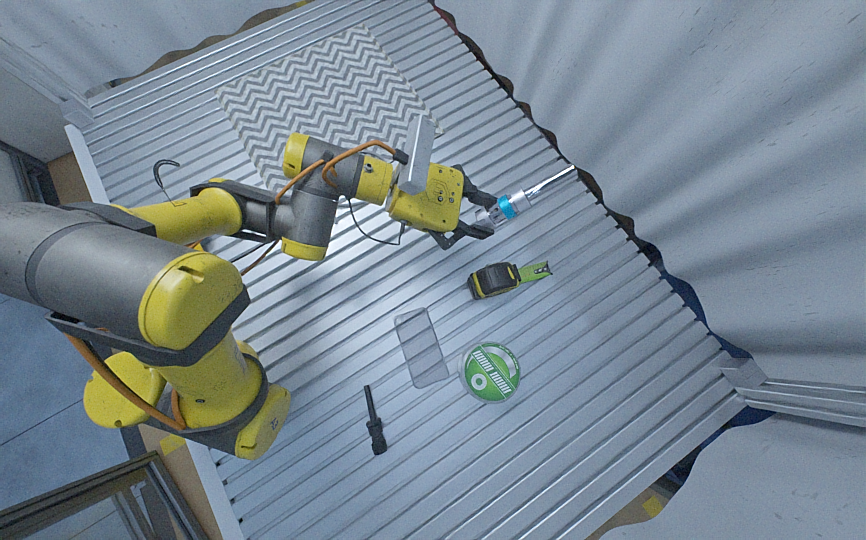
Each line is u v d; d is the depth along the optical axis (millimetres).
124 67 703
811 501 372
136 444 1335
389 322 579
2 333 1449
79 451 1321
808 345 463
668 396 547
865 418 398
